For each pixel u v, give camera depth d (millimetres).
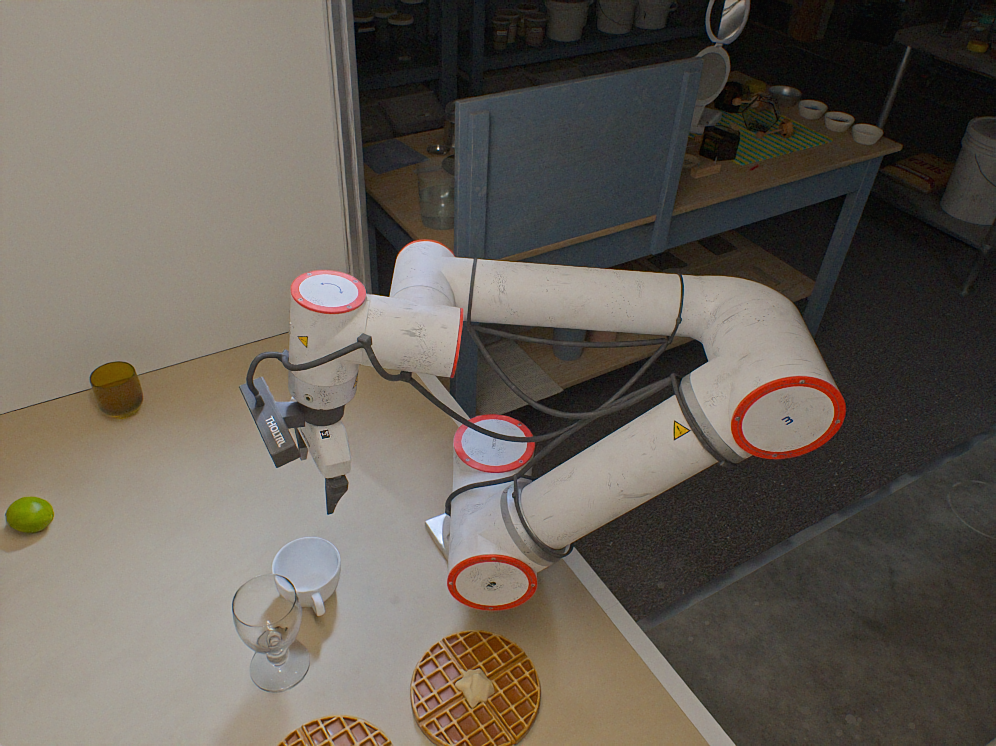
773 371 811
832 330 3175
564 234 1925
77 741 1012
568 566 1251
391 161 2211
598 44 4435
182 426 1456
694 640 2077
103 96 1245
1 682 1068
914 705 1962
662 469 905
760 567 2266
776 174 2274
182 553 1240
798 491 2498
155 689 1069
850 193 2579
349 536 1278
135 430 1443
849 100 5157
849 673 2022
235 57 1312
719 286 946
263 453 1412
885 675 2022
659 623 2112
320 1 1331
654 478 913
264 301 1613
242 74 1334
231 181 1431
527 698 1062
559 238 1924
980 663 2058
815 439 850
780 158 2359
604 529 2350
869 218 3917
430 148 2311
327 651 1122
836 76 5504
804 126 2545
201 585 1197
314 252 1607
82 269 1385
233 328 1612
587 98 1722
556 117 1708
